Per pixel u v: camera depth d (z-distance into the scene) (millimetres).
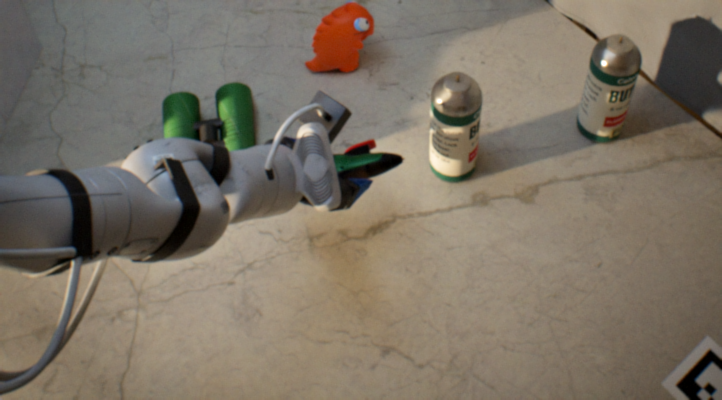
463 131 1042
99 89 1250
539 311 990
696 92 1200
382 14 1377
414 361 945
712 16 1106
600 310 992
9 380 511
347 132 1191
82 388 920
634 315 987
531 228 1075
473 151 1090
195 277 1021
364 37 1253
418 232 1069
